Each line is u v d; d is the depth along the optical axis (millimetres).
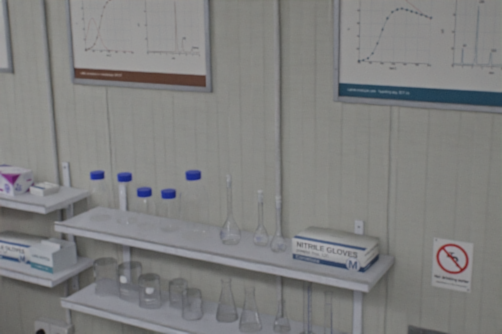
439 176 2186
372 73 2208
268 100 2406
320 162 2365
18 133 2995
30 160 2997
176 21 2502
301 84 2335
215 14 2429
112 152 2777
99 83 2716
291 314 2551
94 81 2725
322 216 2406
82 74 2755
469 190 2152
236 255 2330
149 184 2726
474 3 2022
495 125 2074
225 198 2575
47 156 2946
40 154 2962
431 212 2223
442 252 2230
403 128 2206
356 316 2415
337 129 2310
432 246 2246
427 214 2231
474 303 2222
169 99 2595
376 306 2385
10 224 3142
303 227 2450
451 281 2237
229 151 2523
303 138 2375
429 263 2263
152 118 2650
